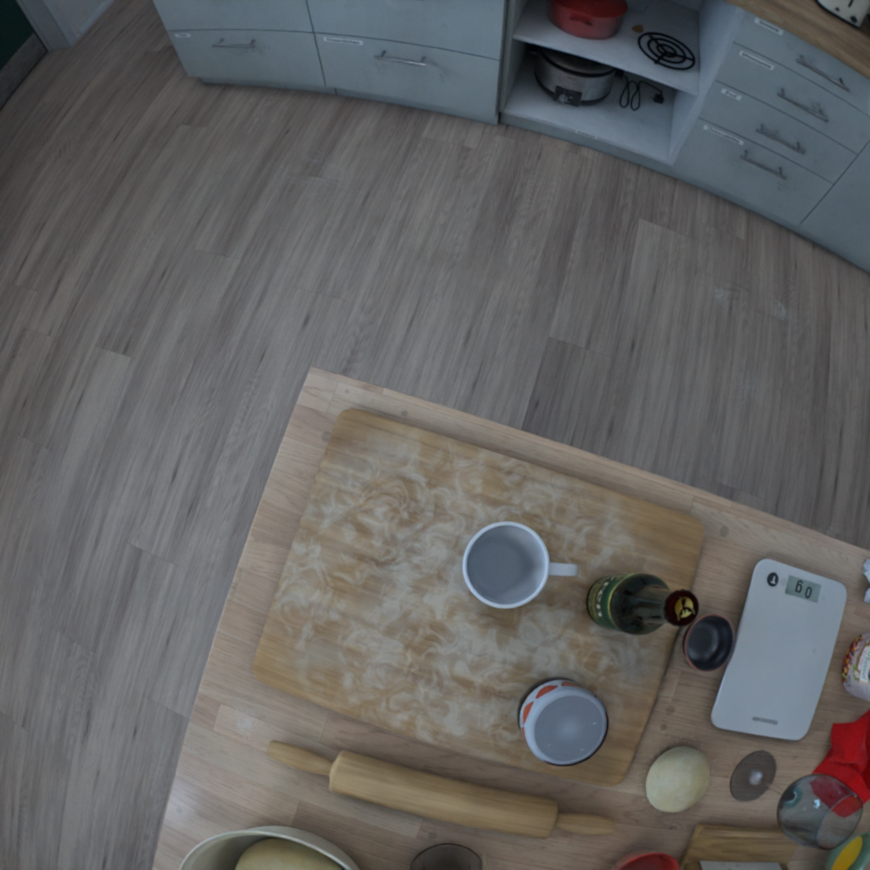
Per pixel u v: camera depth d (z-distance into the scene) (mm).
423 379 1679
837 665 630
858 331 1659
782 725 604
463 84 1635
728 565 671
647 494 695
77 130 1993
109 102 2015
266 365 1710
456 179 1818
